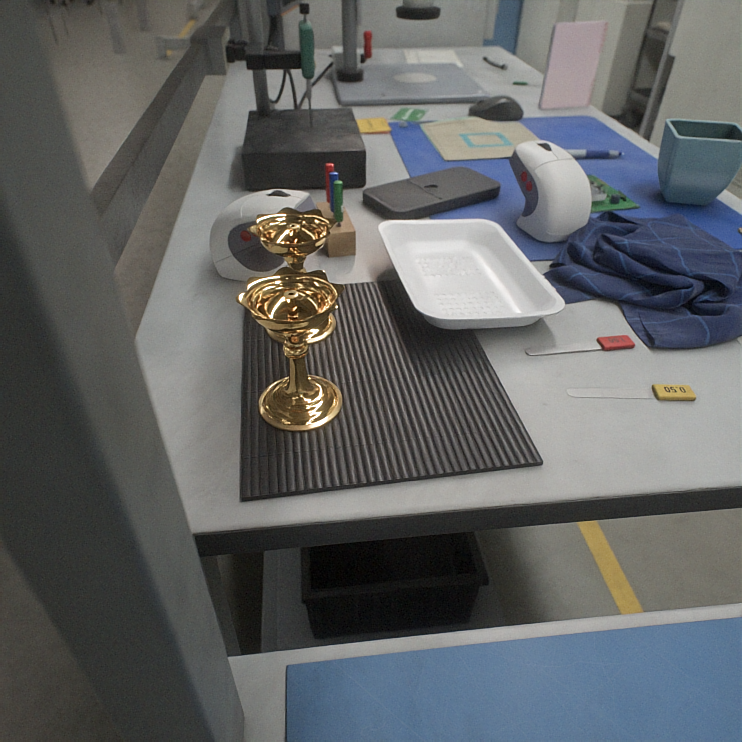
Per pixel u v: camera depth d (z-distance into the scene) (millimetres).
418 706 291
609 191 813
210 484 402
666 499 405
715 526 1464
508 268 623
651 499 403
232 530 376
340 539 392
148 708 190
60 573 143
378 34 1710
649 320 561
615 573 1358
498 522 401
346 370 495
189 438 437
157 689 183
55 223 106
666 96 2873
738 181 2364
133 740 203
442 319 504
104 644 164
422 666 306
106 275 131
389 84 1263
